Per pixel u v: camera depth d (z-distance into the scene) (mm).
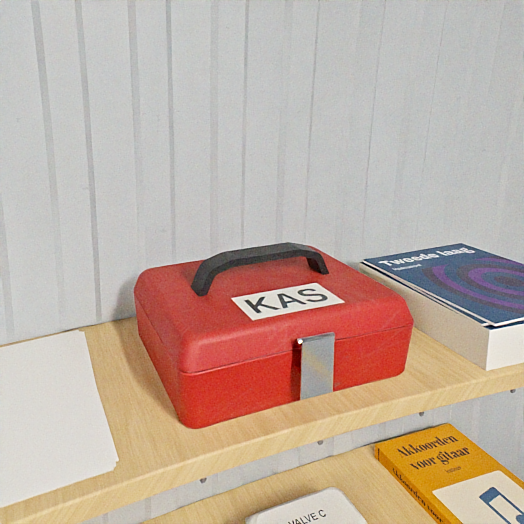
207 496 716
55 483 372
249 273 529
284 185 643
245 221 640
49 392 470
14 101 508
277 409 444
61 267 559
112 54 532
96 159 550
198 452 397
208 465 397
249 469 733
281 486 731
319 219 683
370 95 660
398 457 759
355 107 656
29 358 525
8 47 495
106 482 373
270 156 632
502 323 501
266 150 628
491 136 760
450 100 717
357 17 628
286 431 420
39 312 566
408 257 664
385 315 465
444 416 852
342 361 456
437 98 708
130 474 378
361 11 626
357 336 454
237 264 483
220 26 563
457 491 708
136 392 468
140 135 557
